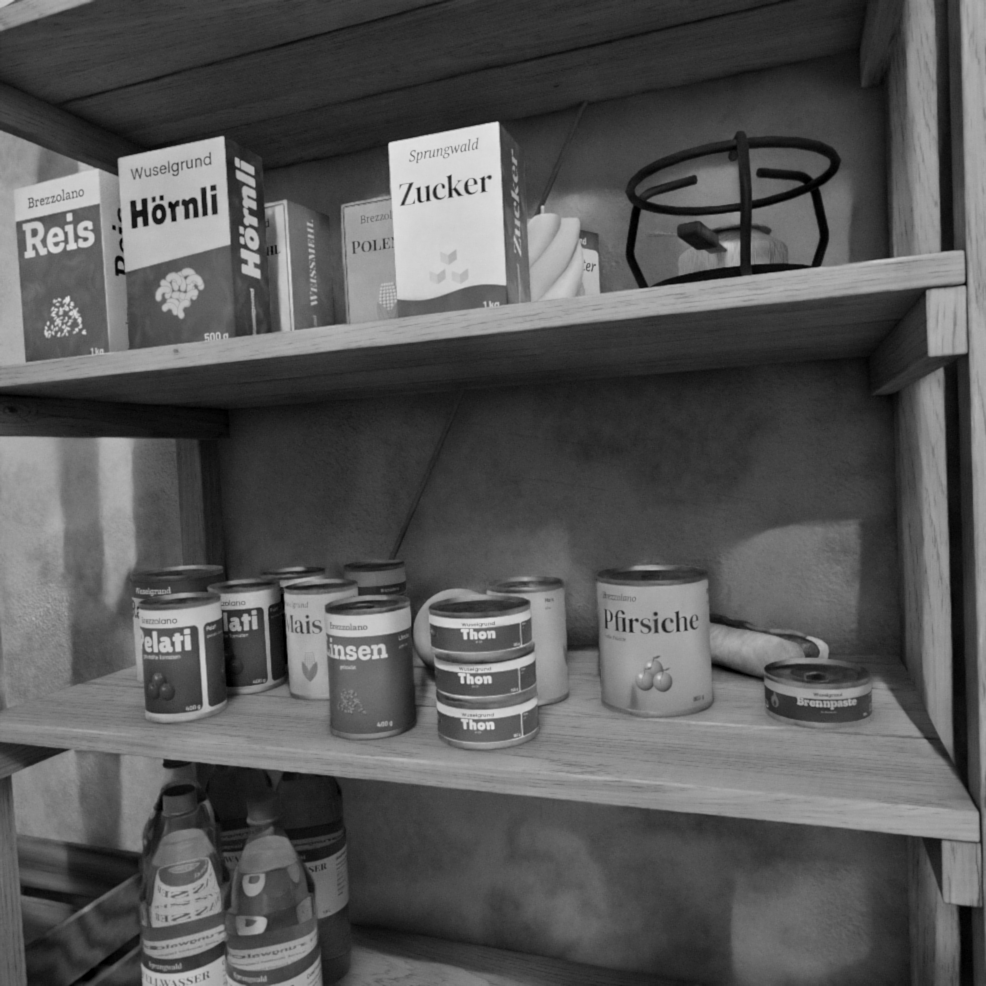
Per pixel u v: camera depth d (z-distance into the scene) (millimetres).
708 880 965
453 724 654
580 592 1001
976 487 488
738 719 688
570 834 1020
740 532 931
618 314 557
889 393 837
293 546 1140
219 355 673
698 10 762
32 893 1349
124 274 801
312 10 730
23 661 1327
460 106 941
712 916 963
